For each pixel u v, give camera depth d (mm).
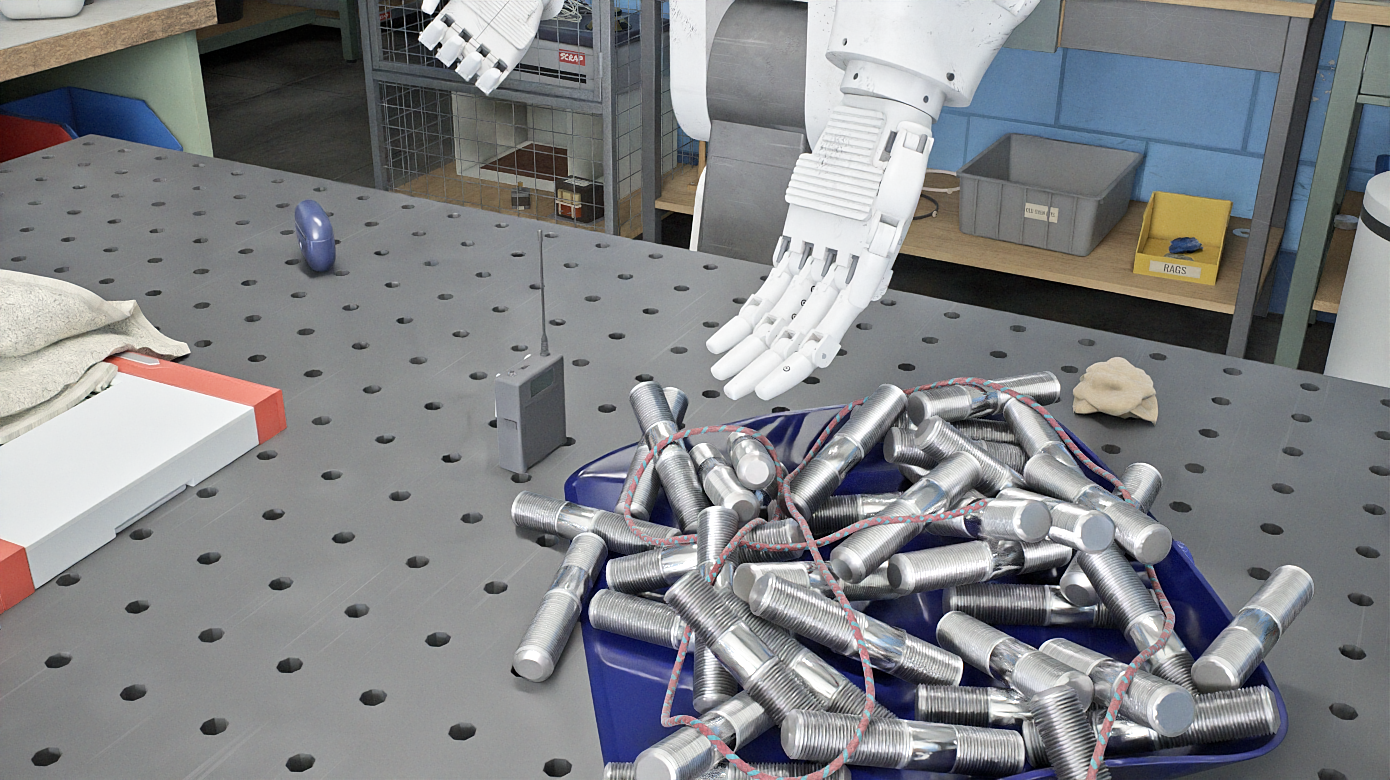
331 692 656
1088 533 624
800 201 750
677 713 638
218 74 4813
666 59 3341
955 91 715
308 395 926
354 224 1215
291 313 1045
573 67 3203
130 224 1212
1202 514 802
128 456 799
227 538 772
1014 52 3098
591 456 857
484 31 1245
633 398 799
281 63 4953
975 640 633
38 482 772
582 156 3376
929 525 728
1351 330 1993
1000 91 3147
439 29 1163
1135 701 546
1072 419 904
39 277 885
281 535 775
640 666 670
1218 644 590
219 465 836
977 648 628
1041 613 675
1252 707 559
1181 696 536
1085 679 575
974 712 605
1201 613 658
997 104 3162
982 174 2942
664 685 656
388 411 907
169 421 836
